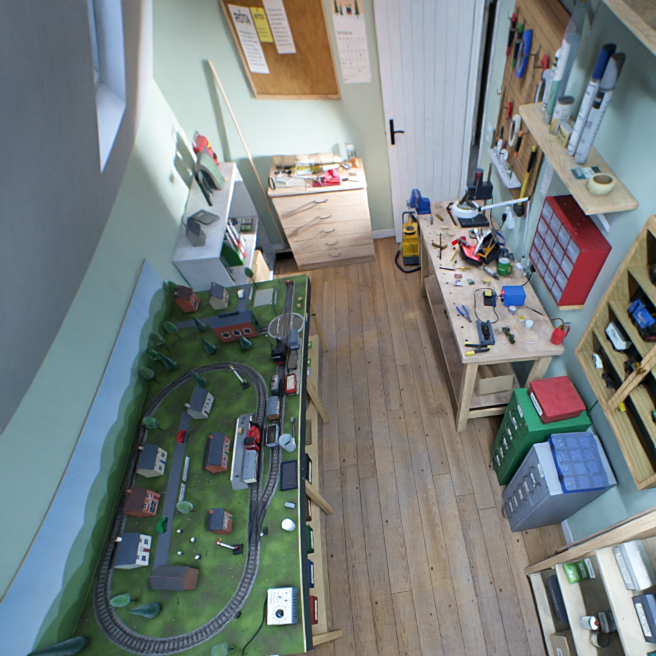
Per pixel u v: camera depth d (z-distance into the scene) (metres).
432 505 2.328
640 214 1.112
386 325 3.079
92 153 1.410
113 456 1.542
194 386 1.823
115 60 1.746
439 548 2.204
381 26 2.370
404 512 2.308
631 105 1.120
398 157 2.943
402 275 3.428
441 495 2.358
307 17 2.408
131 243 1.923
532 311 1.885
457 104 2.728
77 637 1.237
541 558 2.169
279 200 2.812
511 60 1.848
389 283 3.368
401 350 2.934
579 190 1.153
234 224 3.122
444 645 1.954
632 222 1.149
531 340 1.778
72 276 1.427
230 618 1.295
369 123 2.841
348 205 2.944
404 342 2.977
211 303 2.060
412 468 2.445
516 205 1.902
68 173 1.200
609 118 1.211
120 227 1.876
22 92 0.891
